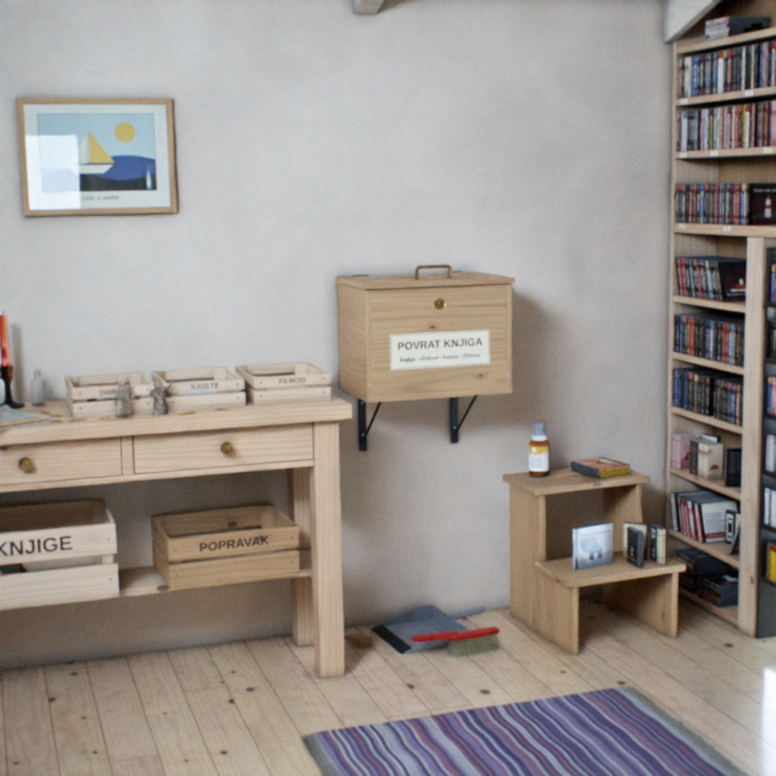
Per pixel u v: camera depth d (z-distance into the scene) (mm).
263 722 3341
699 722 3293
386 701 3463
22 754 3176
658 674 3618
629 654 3775
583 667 3680
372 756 3116
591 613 4140
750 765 3047
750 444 3832
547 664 3708
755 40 3724
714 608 4089
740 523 3911
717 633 3937
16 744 3234
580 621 4066
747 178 4043
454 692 3516
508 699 3462
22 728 3330
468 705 3426
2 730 3320
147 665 3755
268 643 3919
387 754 3125
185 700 3493
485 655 3787
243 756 3143
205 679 3640
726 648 3810
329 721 3340
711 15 4108
